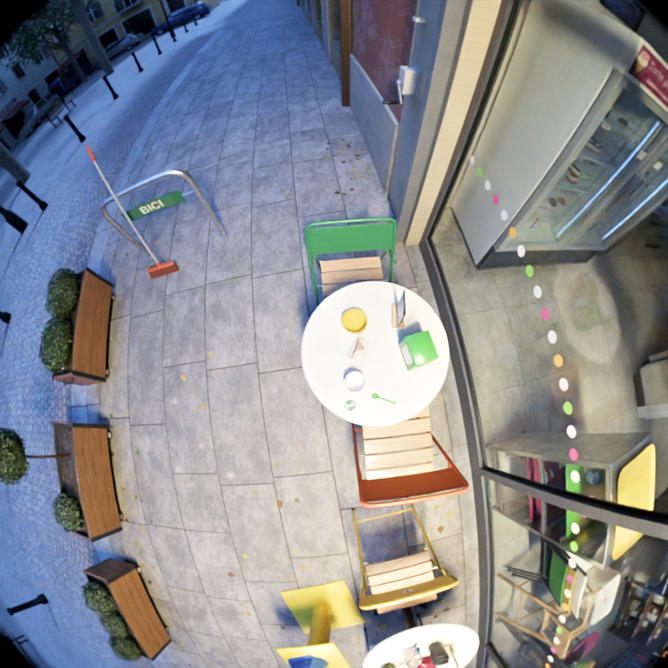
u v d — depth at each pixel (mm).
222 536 1522
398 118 1459
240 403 1776
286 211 2175
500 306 1924
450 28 520
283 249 2072
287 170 2318
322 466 1666
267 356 1857
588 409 1685
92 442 1413
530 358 1814
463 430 1701
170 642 1050
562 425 1668
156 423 1735
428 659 657
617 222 1396
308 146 2414
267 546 1511
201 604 1330
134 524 1503
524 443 1371
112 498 1430
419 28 733
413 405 1040
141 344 1896
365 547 1509
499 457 1508
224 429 1730
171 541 1487
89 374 1534
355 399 1051
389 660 694
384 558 1481
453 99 844
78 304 1497
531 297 1943
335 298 1158
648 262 2086
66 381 1476
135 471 1631
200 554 1471
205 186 2313
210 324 1925
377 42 1246
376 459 1238
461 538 1495
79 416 1730
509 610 1250
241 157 2409
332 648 832
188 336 1905
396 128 1505
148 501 1568
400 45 986
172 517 1544
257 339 1889
